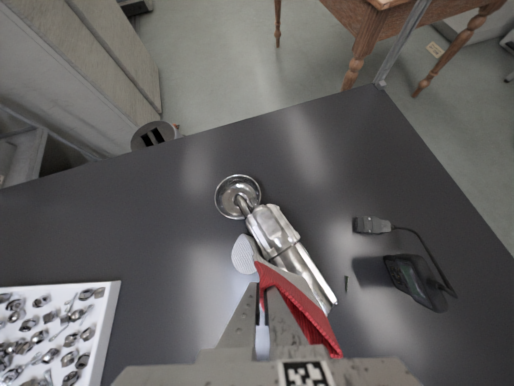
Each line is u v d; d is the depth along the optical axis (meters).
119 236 0.460
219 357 0.058
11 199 0.527
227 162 0.514
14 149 0.885
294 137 0.526
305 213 0.443
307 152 0.505
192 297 0.396
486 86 1.420
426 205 0.427
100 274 0.430
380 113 0.532
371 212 0.432
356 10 0.798
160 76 1.774
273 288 0.110
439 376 0.320
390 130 0.509
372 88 0.569
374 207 0.435
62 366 0.346
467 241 0.393
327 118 0.541
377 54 1.645
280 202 0.458
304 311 0.117
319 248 0.412
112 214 0.484
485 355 0.325
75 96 0.941
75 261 0.446
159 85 1.728
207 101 1.602
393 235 0.409
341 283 0.383
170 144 0.553
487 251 0.383
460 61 1.535
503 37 1.596
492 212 1.085
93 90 0.939
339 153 0.496
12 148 0.878
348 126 0.525
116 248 0.449
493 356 0.324
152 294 0.405
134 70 1.297
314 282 0.306
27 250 0.466
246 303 0.093
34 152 0.860
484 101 1.372
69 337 0.360
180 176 0.509
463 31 1.030
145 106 1.365
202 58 1.822
